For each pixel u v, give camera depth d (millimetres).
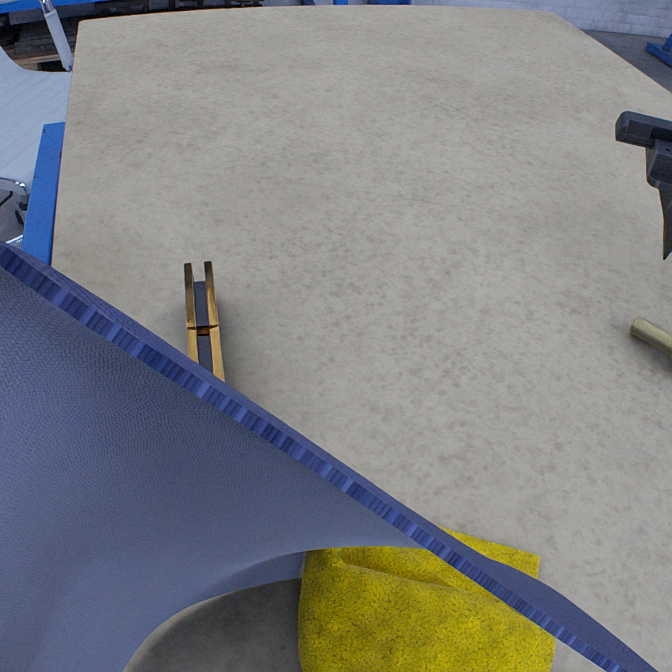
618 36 3783
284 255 486
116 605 168
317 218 524
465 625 253
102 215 508
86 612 145
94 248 477
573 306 469
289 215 524
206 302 392
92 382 65
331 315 442
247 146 602
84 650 167
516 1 3518
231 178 559
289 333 427
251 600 296
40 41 2519
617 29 3823
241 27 847
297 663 276
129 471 94
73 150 580
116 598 162
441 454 366
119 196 529
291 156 593
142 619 226
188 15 877
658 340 429
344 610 248
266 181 559
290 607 295
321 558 260
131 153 581
